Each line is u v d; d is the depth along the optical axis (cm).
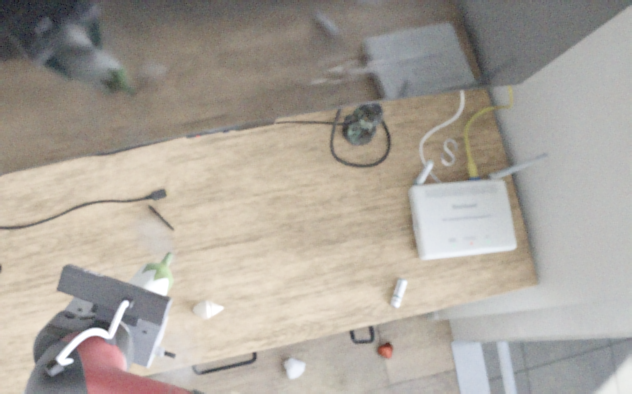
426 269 123.9
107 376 73.0
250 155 124.4
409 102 125.2
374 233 124.1
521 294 135.0
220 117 87.3
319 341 185.3
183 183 124.1
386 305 123.6
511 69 85.5
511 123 123.4
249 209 124.0
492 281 123.9
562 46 77.4
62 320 84.1
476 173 122.6
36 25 52.5
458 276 123.9
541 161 116.5
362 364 185.2
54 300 123.1
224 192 124.1
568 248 114.4
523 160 122.7
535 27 69.9
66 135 81.7
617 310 109.9
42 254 123.4
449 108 125.2
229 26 60.2
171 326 123.1
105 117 78.4
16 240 123.4
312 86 81.4
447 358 185.4
